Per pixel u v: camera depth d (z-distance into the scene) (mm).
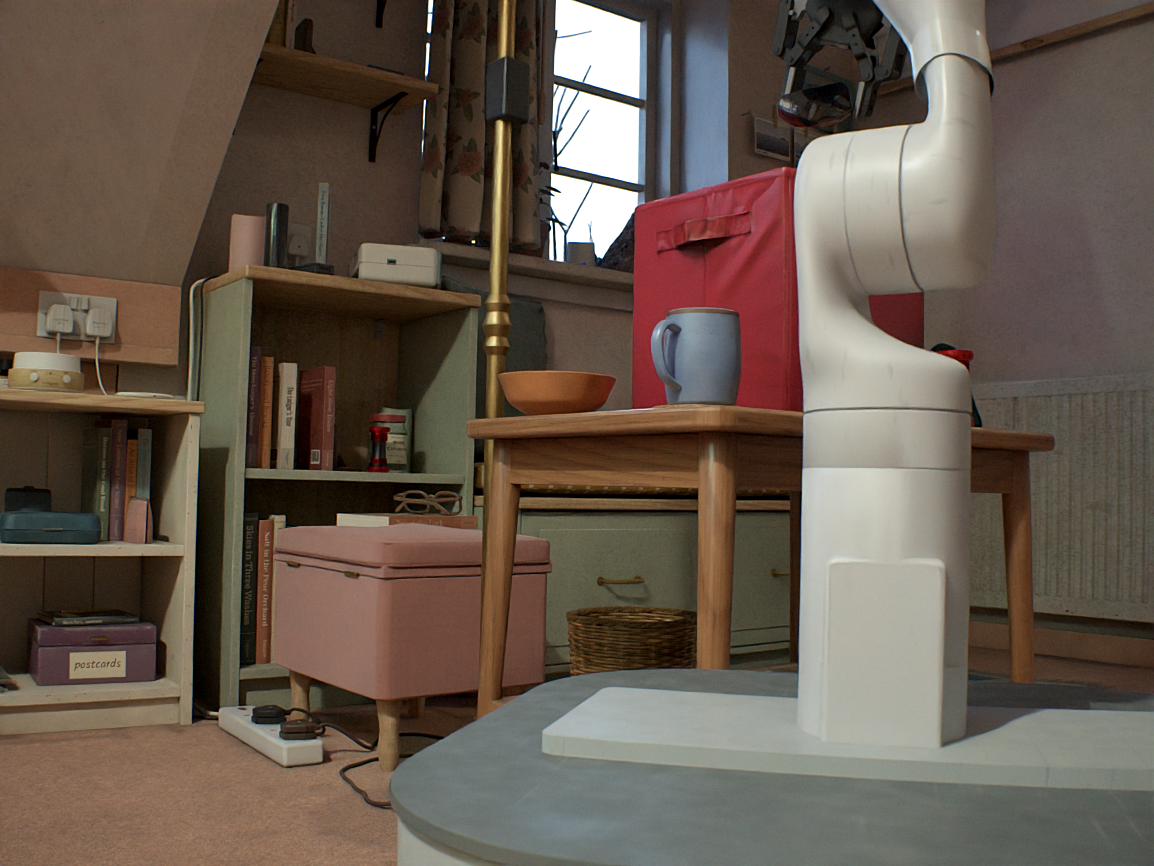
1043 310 3036
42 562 2041
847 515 574
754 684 790
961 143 565
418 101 2522
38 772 1543
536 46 2761
